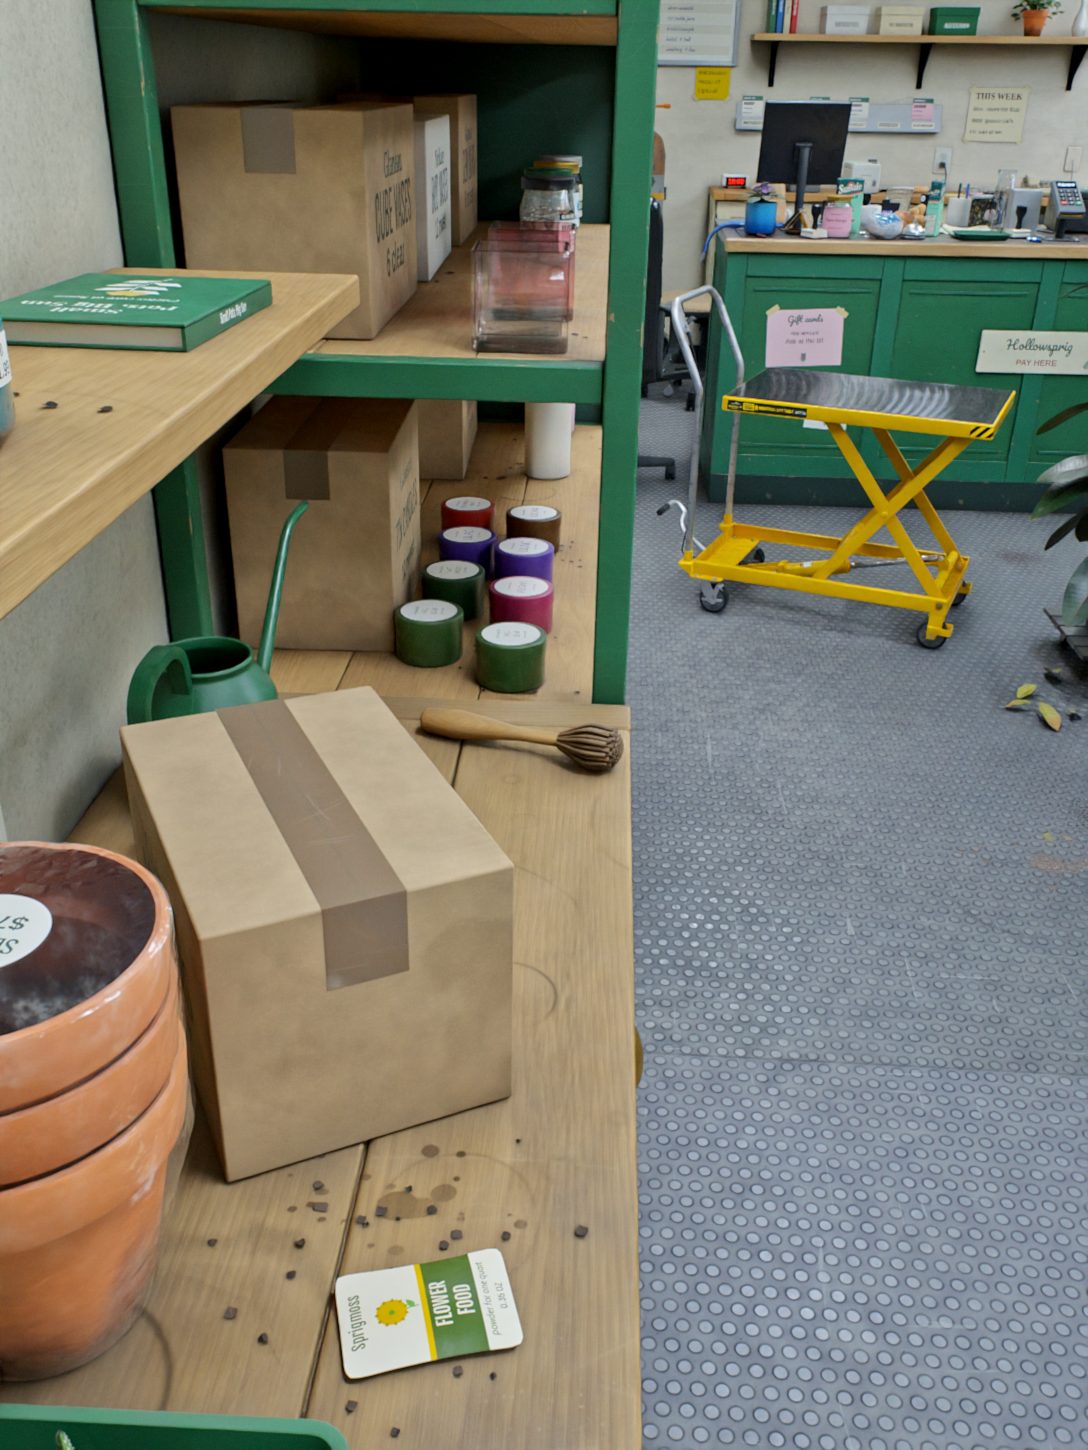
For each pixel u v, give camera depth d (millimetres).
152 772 769
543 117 2123
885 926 2441
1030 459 4732
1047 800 2883
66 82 966
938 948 2383
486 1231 671
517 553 1526
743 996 2247
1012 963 2347
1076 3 6366
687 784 2917
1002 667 3534
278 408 1447
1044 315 4505
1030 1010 2229
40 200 929
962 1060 2112
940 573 3702
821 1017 2201
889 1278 1727
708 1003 2228
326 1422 533
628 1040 806
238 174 1137
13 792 920
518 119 2126
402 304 1363
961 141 6652
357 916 658
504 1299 628
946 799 2878
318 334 909
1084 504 4787
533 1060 787
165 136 1180
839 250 4429
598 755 1093
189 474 1170
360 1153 718
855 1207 1833
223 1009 647
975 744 3120
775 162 4679
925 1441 1524
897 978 2301
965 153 6675
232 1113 676
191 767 776
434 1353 601
